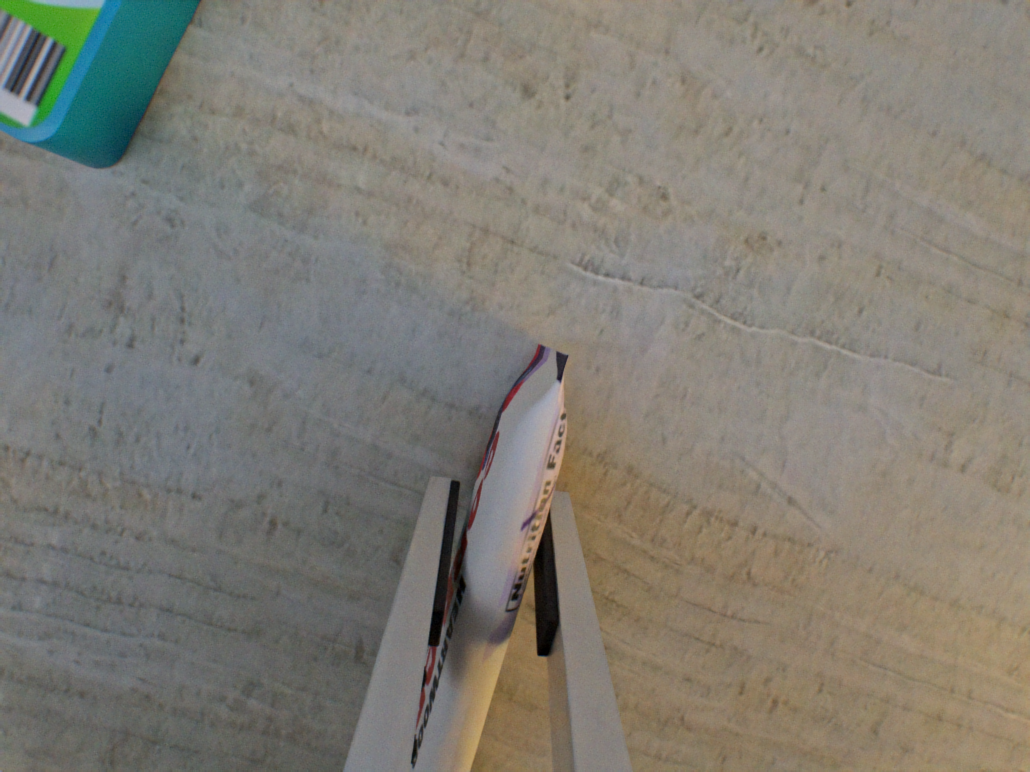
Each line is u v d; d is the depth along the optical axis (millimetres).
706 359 136
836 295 136
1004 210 137
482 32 123
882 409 140
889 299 137
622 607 142
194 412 128
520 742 144
